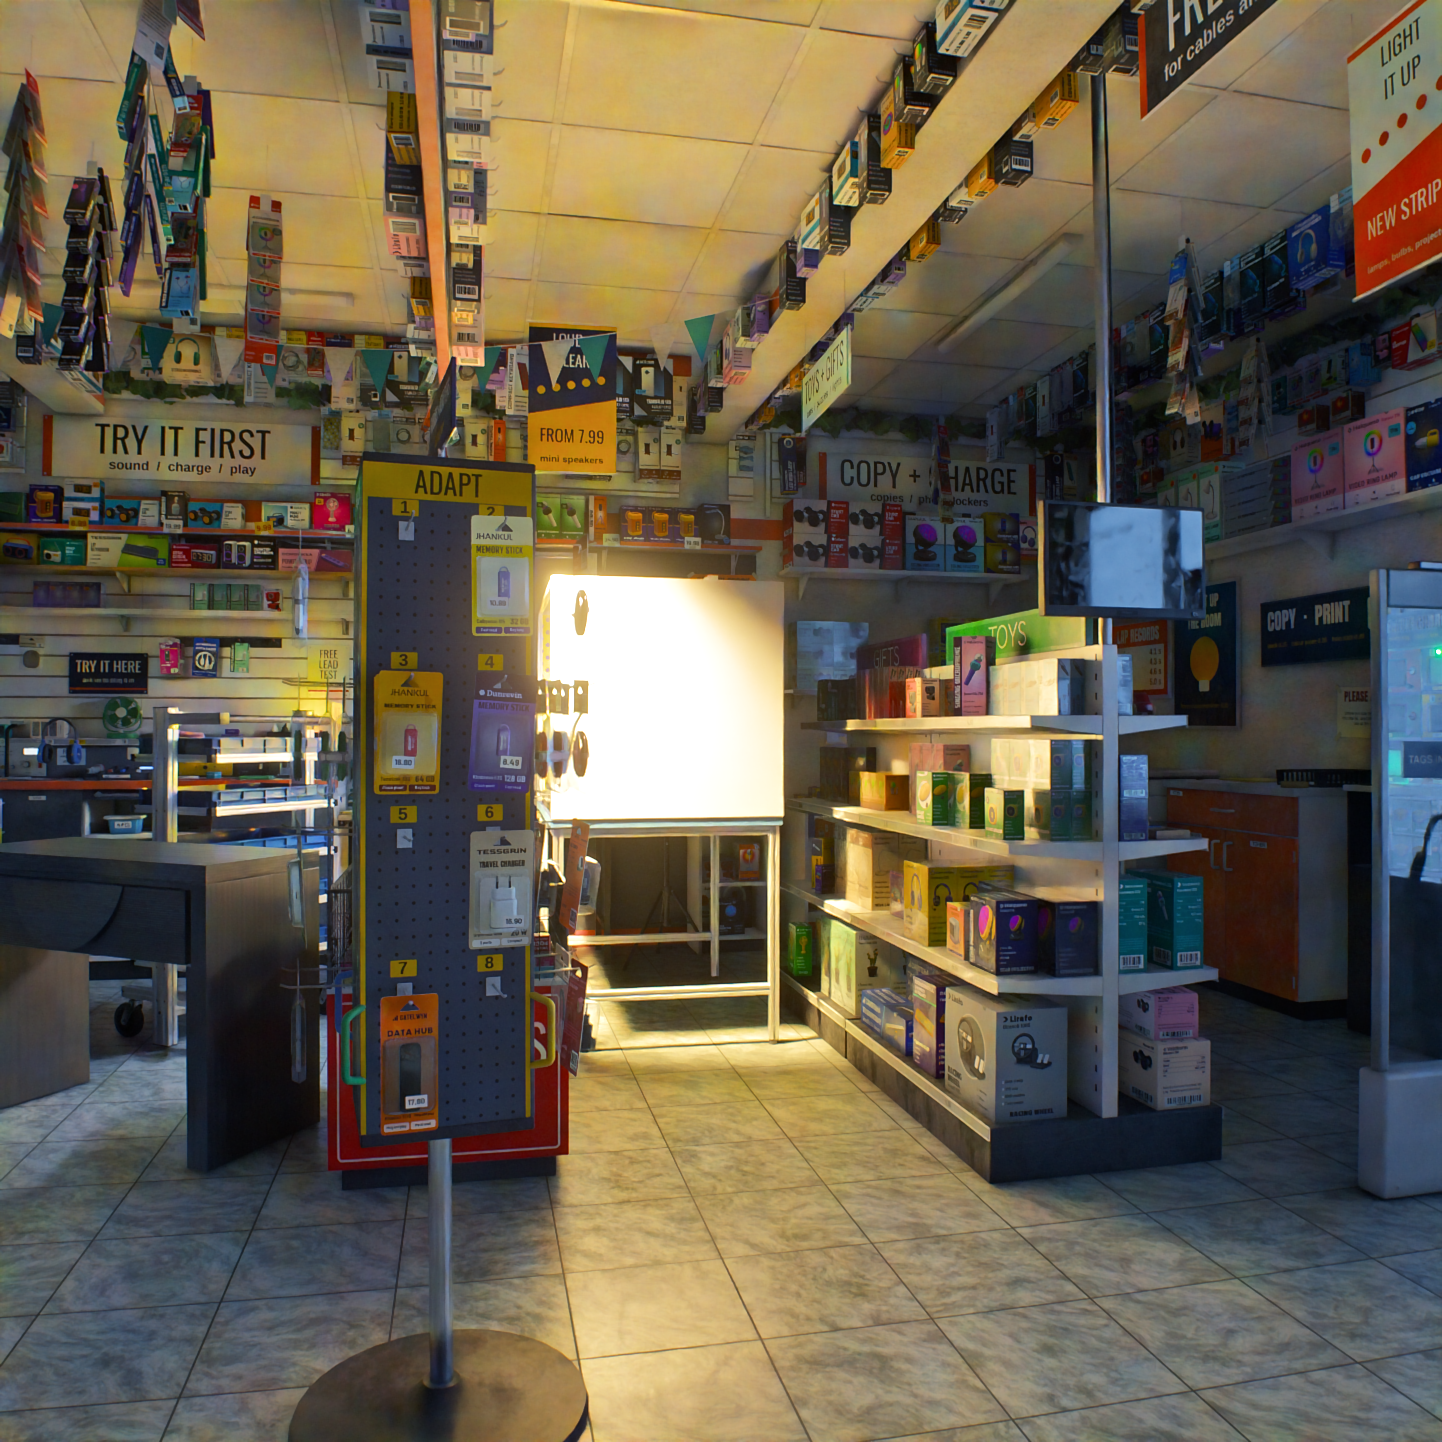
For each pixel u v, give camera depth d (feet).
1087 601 9.113
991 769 11.446
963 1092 9.841
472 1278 7.542
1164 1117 9.485
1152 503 20.150
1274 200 12.270
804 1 8.954
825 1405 6.092
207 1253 7.843
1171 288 12.382
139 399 17.990
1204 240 13.328
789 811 19.569
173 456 18.123
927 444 20.890
